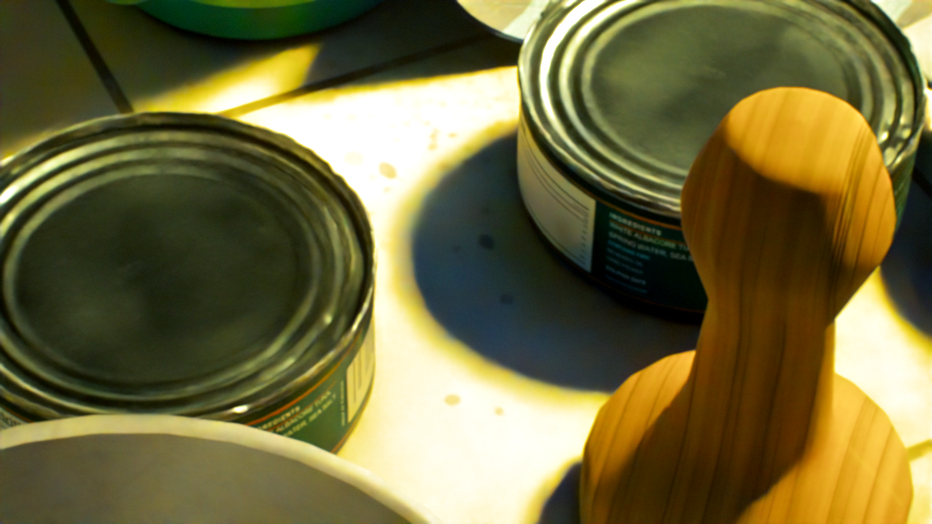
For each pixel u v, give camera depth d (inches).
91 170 19.46
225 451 16.01
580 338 19.92
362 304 18.31
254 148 19.60
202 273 18.70
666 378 18.33
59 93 21.93
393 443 19.10
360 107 21.86
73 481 16.15
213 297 18.52
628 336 19.94
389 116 21.78
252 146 19.62
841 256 15.77
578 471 18.93
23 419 17.75
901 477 18.00
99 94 21.93
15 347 18.11
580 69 20.41
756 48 20.67
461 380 19.58
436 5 22.88
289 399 17.83
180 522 16.35
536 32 20.65
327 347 18.11
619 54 20.58
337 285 18.59
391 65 22.27
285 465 15.92
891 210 16.08
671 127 19.95
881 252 16.04
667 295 19.77
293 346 18.12
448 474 18.89
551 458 19.02
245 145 19.63
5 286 18.54
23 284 18.58
